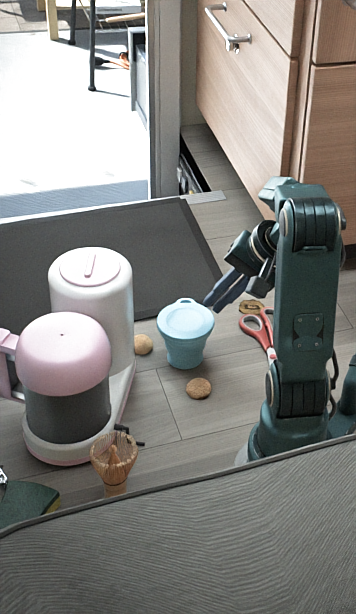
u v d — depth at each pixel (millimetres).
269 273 1190
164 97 1908
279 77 1444
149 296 1531
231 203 1792
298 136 1453
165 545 695
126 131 3599
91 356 1151
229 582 673
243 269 1267
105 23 4382
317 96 1383
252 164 1644
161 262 1608
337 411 1260
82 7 3916
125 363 1328
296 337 1050
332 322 1057
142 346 1423
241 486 754
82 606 646
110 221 1683
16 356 1153
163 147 1980
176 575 673
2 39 4103
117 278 1248
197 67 1881
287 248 997
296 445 1129
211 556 690
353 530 725
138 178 3344
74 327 1181
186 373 1406
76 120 3619
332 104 1404
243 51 1589
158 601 654
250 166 1657
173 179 2041
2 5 4398
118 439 1287
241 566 686
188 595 660
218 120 1801
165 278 1573
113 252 1292
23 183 3226
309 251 998
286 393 1087
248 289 1191
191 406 1353
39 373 1131
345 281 1639
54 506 1174
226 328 1500
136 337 1434
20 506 1147
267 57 1480
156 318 1498
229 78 1689
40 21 4308
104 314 1243
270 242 1229
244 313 1533
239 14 1576
